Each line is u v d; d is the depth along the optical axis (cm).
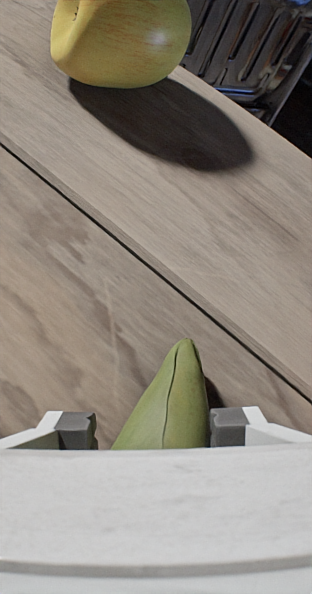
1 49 25.8
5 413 14.6
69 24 23.3
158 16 21.3
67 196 21.1
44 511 6.7
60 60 23.1
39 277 17.9
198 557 5.5
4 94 23.4
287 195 25.9
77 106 24.6
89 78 23.5
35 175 20.9
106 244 19.8
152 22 21.3
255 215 23.9
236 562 5.4
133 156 23.6
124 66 22.7
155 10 21.1
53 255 18.7
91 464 8.3
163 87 28.3
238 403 17.5
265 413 17.6
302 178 27.4
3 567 5.4
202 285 20.2
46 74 25.5
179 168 24.1
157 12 21.2
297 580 5.2
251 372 18.5
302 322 20.9
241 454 8.5
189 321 18.9
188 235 21.6
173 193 22.9
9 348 15.9
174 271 20.2
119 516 6.6
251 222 23.5
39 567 5.4
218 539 5.9
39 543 5.8
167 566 5.4
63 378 16.0
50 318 17.1
